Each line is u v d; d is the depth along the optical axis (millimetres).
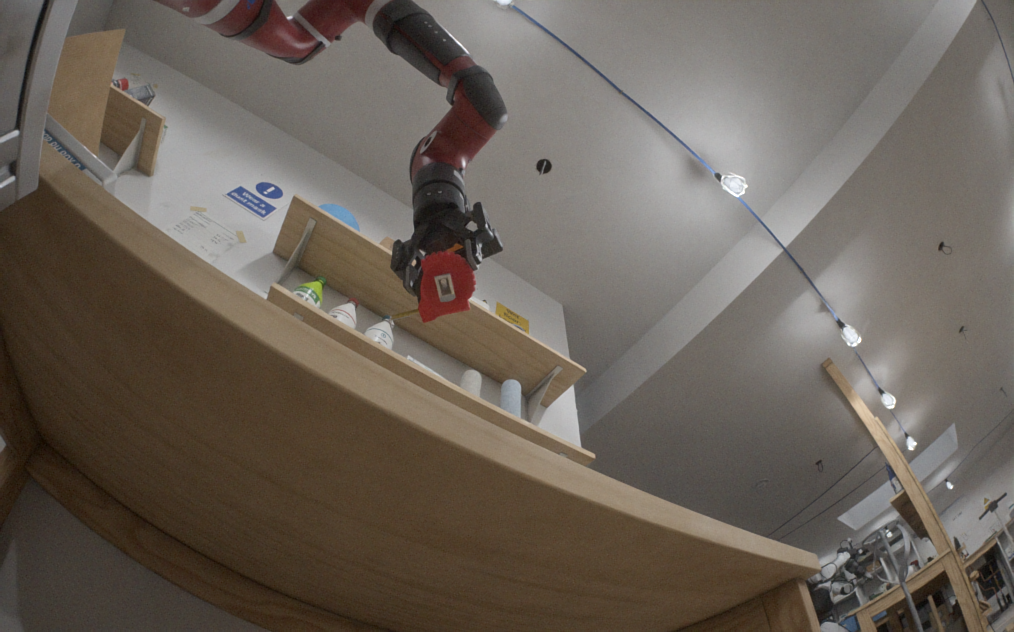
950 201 1551
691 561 386
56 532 310
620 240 2055
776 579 470
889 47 1282
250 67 1490
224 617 456
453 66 560
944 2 938
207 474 311
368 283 1211
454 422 276
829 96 1525
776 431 2642
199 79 1476
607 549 355
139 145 871
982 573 2004
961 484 3742
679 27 1439
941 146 1376
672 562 384
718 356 2076
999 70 951
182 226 939
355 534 349
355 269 1183
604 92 1640
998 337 2156
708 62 1521
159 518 412
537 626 524
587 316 2320
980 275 1814
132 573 386
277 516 343
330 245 1137
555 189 1911
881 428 1733
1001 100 1063
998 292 1881
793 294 1848
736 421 2557
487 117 584
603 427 2382
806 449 2803
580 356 2484
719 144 1744
